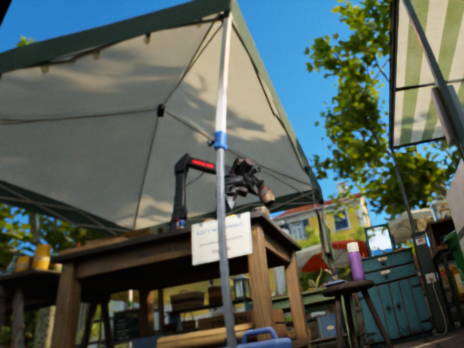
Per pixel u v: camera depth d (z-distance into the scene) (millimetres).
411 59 2835
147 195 3812
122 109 2826
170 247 1405
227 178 1672
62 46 1532
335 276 3469
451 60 2924
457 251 2369
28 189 2720
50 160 2617
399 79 3075
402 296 2986
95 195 3281
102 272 1345
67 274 1312
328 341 2914
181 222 1437
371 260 3113
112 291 1873
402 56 2782
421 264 2934
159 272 1843
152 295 1882
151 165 3557
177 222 1470
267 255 1980
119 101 2490
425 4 2286
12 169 2466
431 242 3671
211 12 1600
